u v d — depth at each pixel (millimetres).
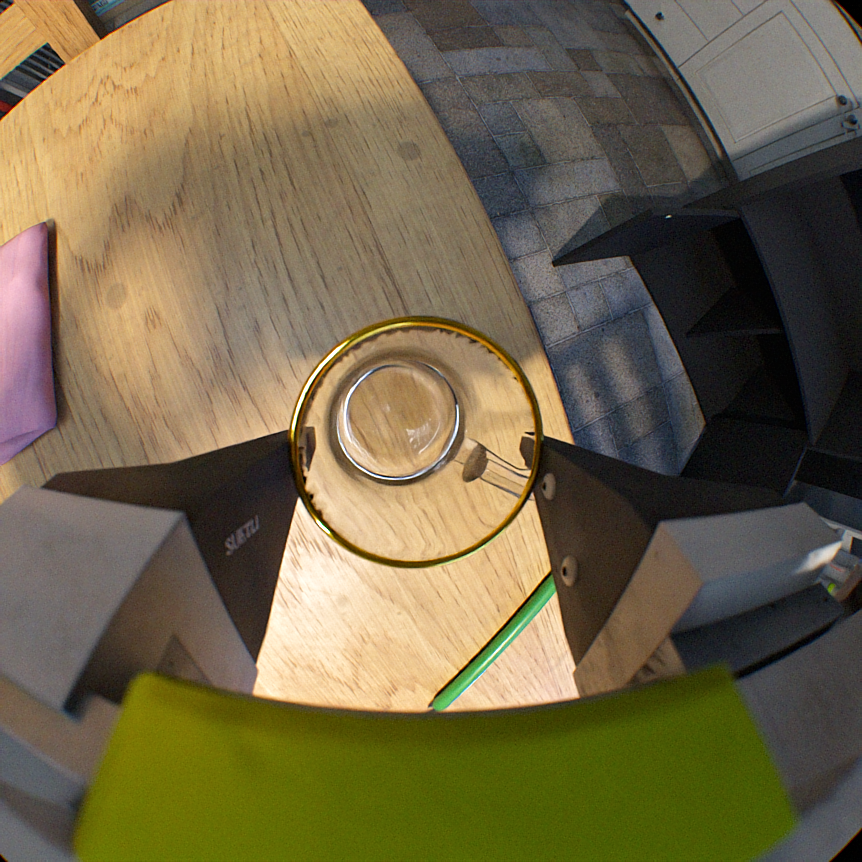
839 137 392
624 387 1009
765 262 542
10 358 111
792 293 565
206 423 156
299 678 181
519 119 847
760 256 545
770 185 437
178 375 150
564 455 75
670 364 1026
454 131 831
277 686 180
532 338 172
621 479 59
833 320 613
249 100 133
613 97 869
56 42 77
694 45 634
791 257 554
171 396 151
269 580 67
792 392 834
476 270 164
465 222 160
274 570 70
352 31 132
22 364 114
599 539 56
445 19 752
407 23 741
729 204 533
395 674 189
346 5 127
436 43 769
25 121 99
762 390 963
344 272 155
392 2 715
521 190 883
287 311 154
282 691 181
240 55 125
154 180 132
